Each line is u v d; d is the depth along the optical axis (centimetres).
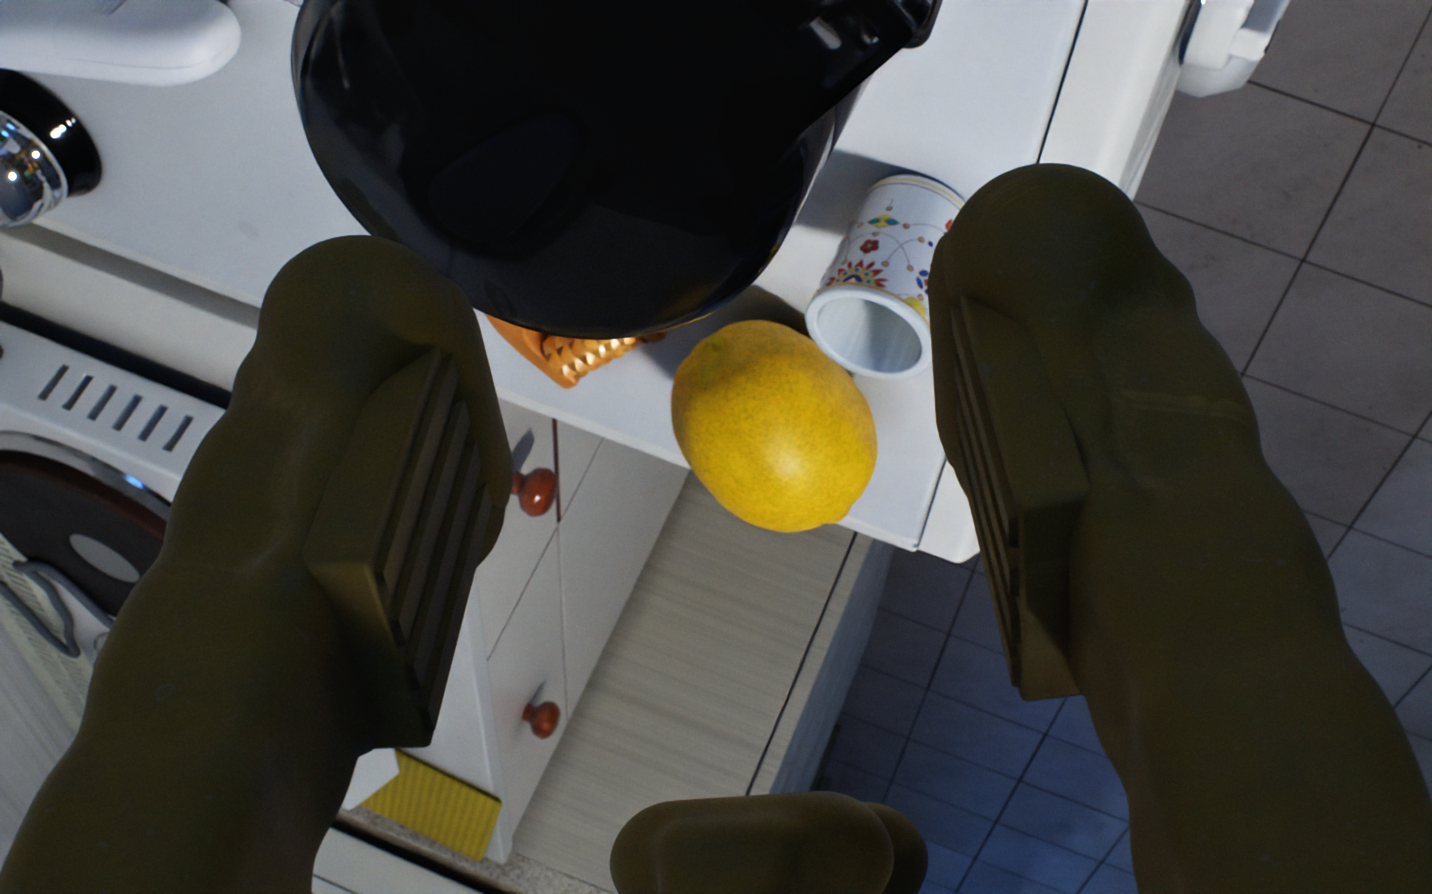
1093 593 12.3
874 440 67.1
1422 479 190.0
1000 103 54.5
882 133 57.7
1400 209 160.8
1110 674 12.1
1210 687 11.0
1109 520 12.4
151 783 11.5
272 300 15.1
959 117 55.7
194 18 63.6
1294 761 10.4
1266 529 12.1
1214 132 162.7
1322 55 150.5
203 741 11.9
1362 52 148.4
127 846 11.1
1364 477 193.7
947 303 15.1
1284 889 9.7
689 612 158.5
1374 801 10.1
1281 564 11.8
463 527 15.4
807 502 65.5
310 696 12.8
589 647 147.1
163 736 12.0
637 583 159.9
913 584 252.1
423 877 144.3
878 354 58.9
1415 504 193.8
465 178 24.6
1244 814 10.2
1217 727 10.7
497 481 16.4
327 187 73.1
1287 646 11.3
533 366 78.2
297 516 13.6
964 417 15.3
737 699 154.0
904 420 70.3
